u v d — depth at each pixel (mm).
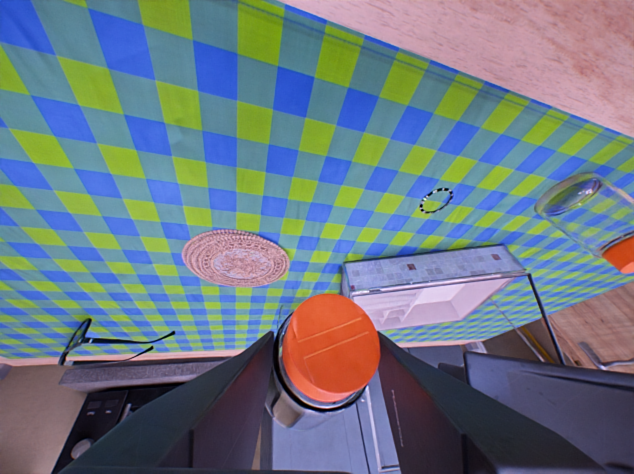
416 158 208
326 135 182
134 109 153
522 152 216
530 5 136
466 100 173
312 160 197
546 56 158
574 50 157
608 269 458
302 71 148
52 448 844
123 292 322
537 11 139
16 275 269
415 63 151
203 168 192
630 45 158
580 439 62
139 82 142
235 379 72
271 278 328
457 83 163
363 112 171
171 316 398
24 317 344
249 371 84
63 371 989
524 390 70
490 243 333
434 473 60
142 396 730
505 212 282
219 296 363
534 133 202
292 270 328
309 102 162
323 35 135
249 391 84
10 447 821
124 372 697
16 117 149
